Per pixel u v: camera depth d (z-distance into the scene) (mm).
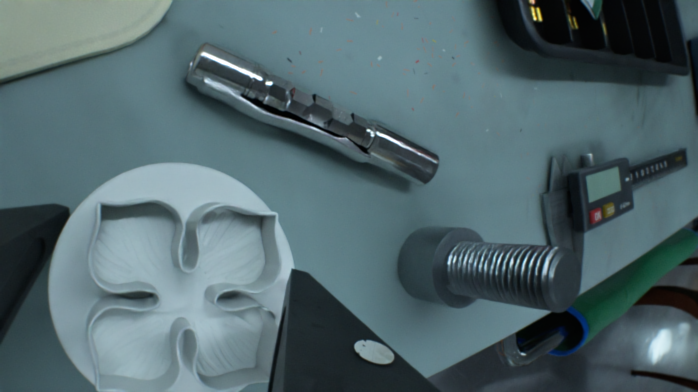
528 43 193
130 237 93
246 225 106
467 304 164
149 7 125
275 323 100
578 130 242
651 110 303
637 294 353
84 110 119
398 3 178
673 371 2196
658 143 307
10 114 108
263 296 111
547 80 228
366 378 70
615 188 234
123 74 125
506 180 206
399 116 176
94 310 85
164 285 96
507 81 210
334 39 162
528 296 128
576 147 240
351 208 163
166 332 96
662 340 2073
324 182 158
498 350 276
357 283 163
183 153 134
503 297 137
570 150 236
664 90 323
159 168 99
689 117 356
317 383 65
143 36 127
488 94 203
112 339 89
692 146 356
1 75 103
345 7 165
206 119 138
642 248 284
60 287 87
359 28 168
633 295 347
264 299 111
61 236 88
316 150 157
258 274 108
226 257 104
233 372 102
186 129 134
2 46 103
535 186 218
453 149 190
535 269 124
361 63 168
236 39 143
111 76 123
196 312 99
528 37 190
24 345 107
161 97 131
